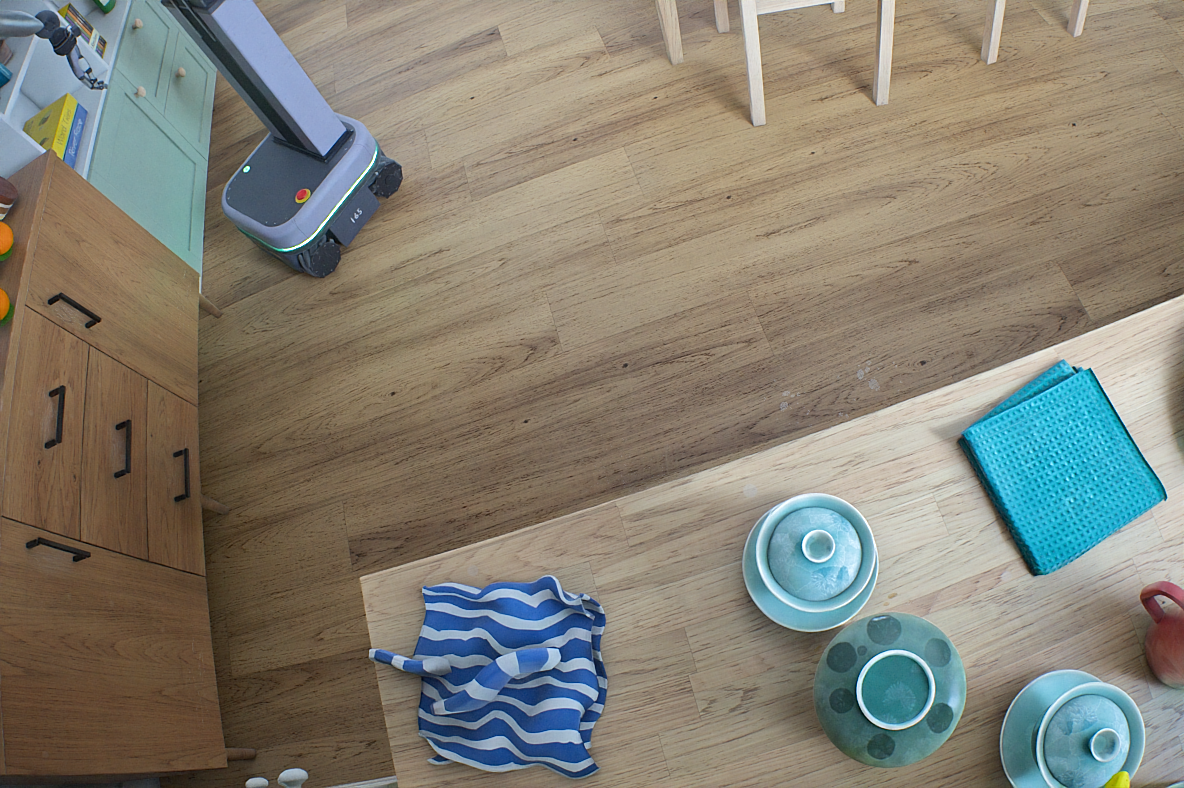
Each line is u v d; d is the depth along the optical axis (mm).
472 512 1700
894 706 467
